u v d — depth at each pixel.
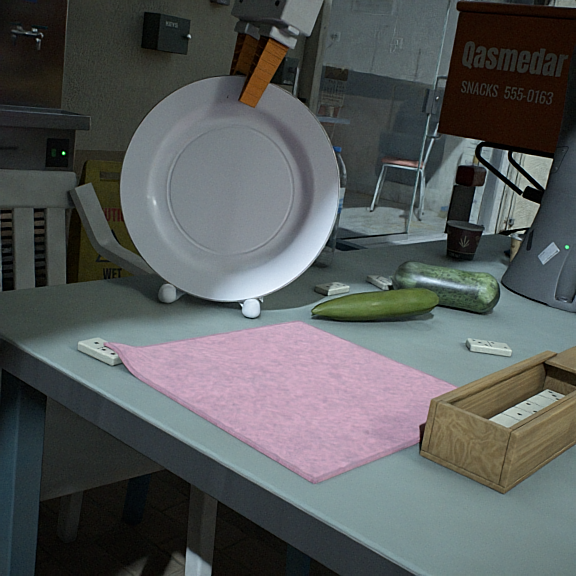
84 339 0.756
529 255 1.217
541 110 2.458
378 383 0.749
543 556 0.501
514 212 6.785
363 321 0.952
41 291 0.881
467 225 1.457
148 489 1.973
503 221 6.847
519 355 0.911
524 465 0.591
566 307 1.155
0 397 0.841
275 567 1.736
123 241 3.107
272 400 0.673
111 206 3.078
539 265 1.193
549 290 1.172
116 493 1.933
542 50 2.436
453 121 2.652
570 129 1.215
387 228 6.340
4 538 0.867
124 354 0.704
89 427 1.293
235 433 0.601
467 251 1.414
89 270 3.041
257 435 0.603
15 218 1.468
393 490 0.556
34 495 0.869
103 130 3.466
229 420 0.622
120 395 0.644
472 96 2.599
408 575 0.469
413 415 0.684
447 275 1.058
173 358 0.734
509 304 1.146
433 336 0.934
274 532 0.536
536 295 1.183
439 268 1.067
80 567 1.637
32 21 2.711
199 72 3.796
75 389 0.667
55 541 1.711
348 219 6.490
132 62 3.486
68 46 3.225
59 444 1.223
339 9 8.180
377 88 7.989
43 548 1.681
